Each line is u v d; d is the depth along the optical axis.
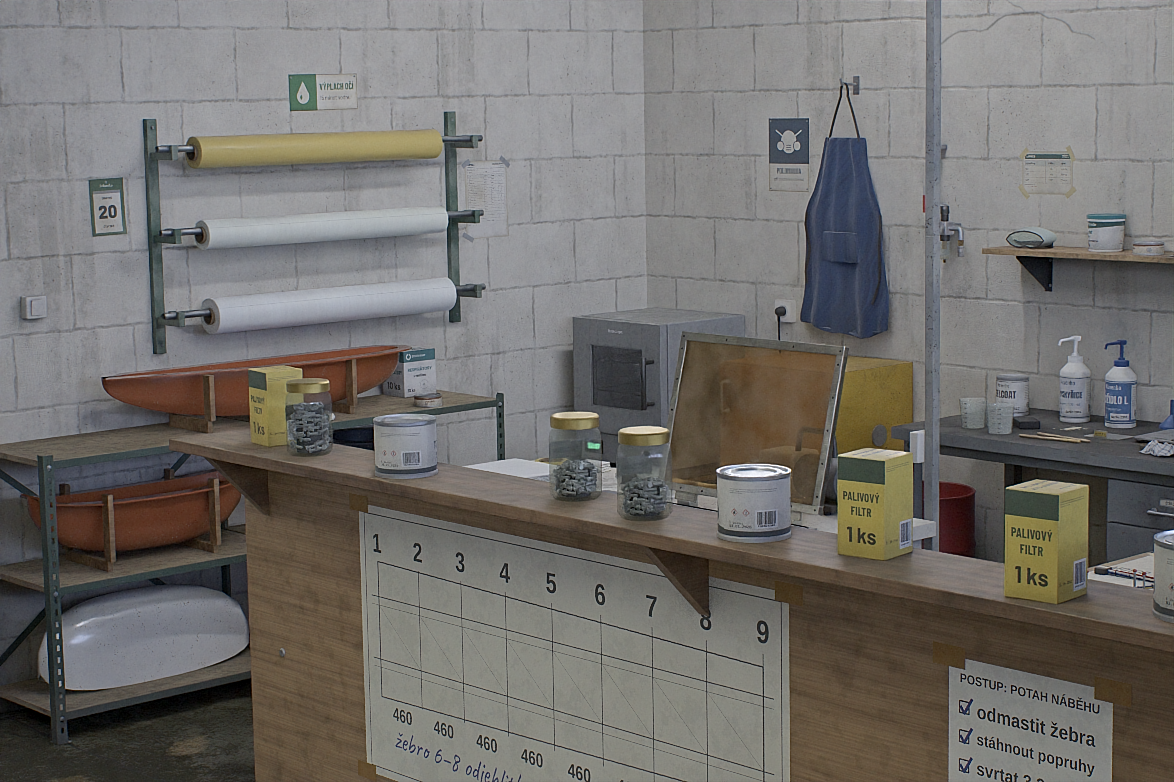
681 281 8.923
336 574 3.232
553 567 2.863
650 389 8.347
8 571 7.092
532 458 8.737
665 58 8.858
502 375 8.593
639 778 2.782
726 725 2.655
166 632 7.278
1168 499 6.589
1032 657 2.304
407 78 8.153
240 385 7.410
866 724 2.487
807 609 2.536
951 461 7.986
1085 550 2.176
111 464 7.452
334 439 7.786
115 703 7.017
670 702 2.724
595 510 2.668
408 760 3.146
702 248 8.815
